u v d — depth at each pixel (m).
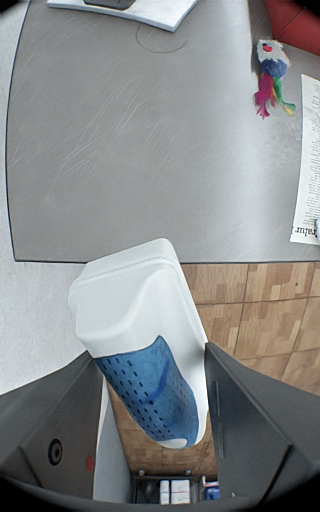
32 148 0.281
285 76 0.243
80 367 0.071
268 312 1.409
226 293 1.375
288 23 0.172
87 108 0.267
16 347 0.583
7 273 0.579
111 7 0.202
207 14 0.220
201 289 1.371
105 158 0.285
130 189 0.295
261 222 0.302
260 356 1.511
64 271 0.998
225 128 0.271
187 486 1.842
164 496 1.701
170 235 0.310
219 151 0.280
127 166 0.288
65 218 0.307
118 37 0.236
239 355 1.506
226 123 0.269
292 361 1.534
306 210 0.294
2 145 0.516
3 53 0.396
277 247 0.311
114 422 1.725
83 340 0.066
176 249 0.315
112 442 1.560
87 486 0.050
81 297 0.085
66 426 0.050
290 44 0.223
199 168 0.286
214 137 0.275
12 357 0.553
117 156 0.285
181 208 0.300
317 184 0.283
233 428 0.057
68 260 0.323
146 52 0.244
